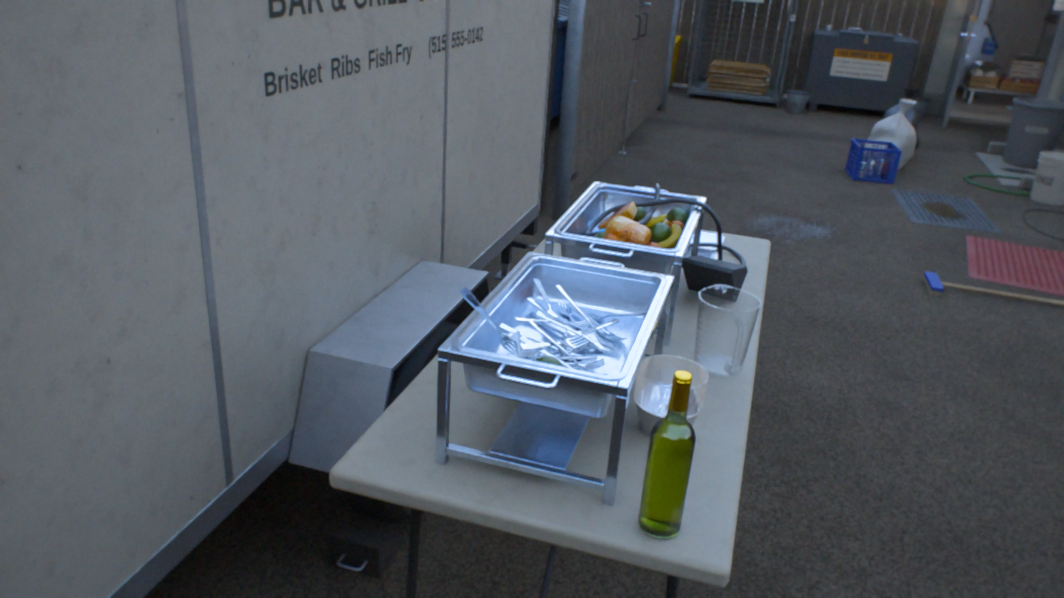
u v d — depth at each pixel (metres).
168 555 1.676
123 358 1.455
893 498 2.806
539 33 3.506
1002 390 3.578
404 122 2.386
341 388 2.048
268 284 1.856
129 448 1.512
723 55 10.475
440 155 2.692
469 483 1.516
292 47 1.781
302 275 1.991
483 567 2.374
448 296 2.436
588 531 1.414
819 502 2.759
